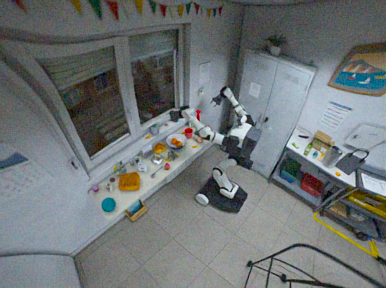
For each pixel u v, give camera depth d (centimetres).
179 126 227.6
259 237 207.5
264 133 239.8
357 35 143.0
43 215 121.0
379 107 156.3
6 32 75.4
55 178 115.4
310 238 198.6
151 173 175.2
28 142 90.7
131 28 106.5
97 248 183.0
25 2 70.3
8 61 78.4
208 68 209.8
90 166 152.2
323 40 156.5
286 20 168.5
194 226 222.1
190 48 167.6
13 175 93.6
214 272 173.7
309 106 209.1
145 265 175.7
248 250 194.4
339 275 170.9
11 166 90.7
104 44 104.4
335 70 162.2
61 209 132.1
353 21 141.3
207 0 141.8
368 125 166.3
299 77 159.9
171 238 207.4
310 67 163.6
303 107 217.4
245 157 172.4
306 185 229.2
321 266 174.7
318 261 178.1
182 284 161.7
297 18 161.1
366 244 196.8
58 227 138.0
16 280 112.8
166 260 183.7
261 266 176.3
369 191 161.6
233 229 218.8
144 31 125.2
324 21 150.1
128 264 173.8
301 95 169.9
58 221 135.0
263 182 277.4
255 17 189.4
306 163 258.7
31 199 108.2
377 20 136.0
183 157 192.9
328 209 213.0
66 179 124.9
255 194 260.6
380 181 174.6
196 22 150.0
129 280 160.3
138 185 157.4
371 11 135.8
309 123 222.2
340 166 179.9
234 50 232.1
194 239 207.9
